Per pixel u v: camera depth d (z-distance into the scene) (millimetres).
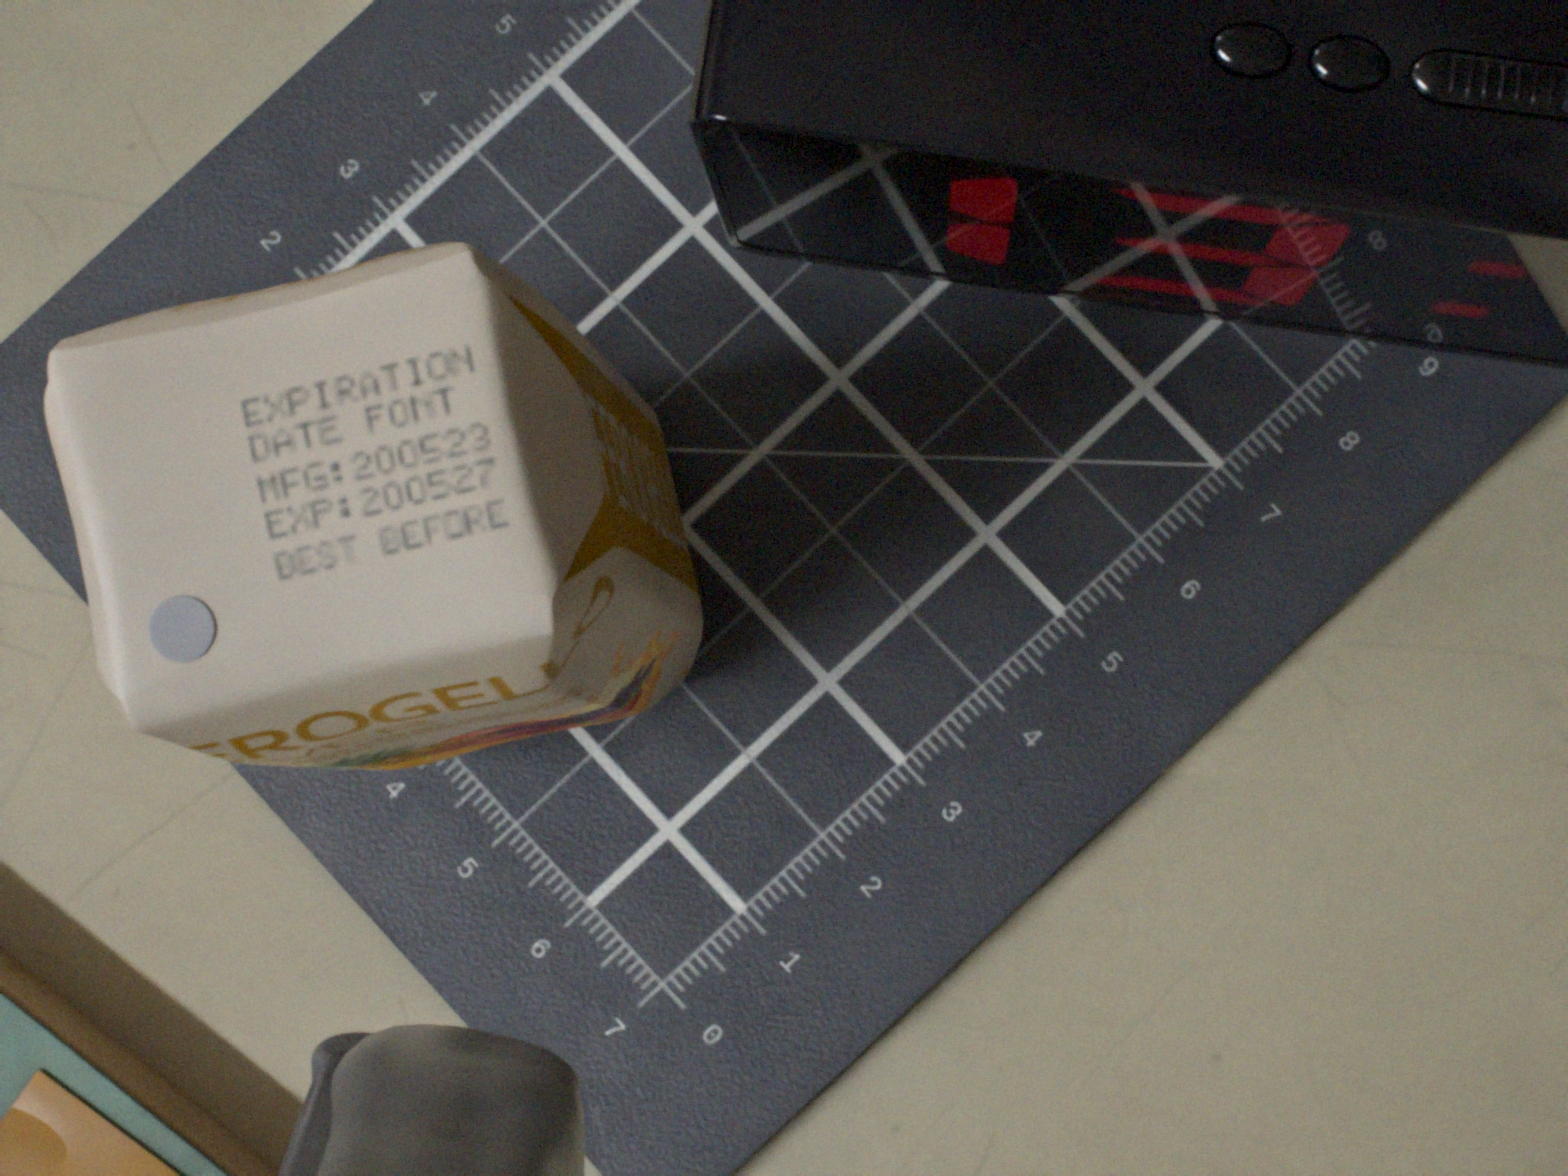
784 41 286
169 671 249
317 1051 143
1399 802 345
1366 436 346
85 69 362
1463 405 346
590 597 254
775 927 344
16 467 355
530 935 346
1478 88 281
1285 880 345
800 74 286
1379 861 345
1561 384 345
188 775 353
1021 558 347
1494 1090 341
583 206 354
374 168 356
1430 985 343
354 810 348
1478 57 282
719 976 344
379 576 248
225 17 362
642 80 355
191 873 352
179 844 353
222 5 362
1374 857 345
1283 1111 343
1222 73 284
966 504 348
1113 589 346
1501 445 345
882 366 350
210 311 253
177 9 362
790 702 347
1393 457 345
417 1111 134
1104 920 346
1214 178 283
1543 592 346
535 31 356
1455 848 344
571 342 265
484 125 355
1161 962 345
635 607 277
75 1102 335
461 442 248
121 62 362
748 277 352
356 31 357
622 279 353
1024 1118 344
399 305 250
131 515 250
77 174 361
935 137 285
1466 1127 341
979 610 346
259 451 250
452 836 348
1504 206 281
